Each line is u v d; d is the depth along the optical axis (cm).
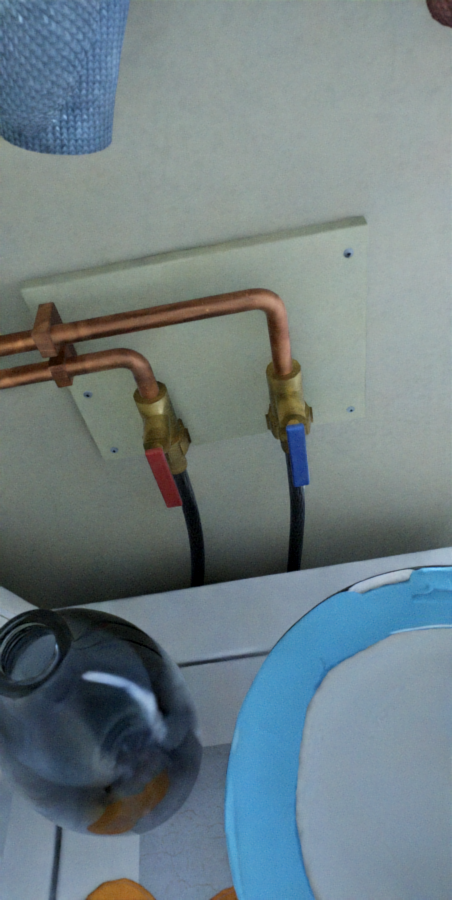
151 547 72.2
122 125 36.8
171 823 50.3
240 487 65.0
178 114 36.6
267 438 59.4
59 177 38.8
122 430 54.5
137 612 64.4
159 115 36.6
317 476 64.7
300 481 48.7
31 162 37.9
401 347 52.1
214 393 52.1
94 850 50.1
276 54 34.7
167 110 36.4
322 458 62.5
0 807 52.3
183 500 57.1
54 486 62.1
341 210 42.2
